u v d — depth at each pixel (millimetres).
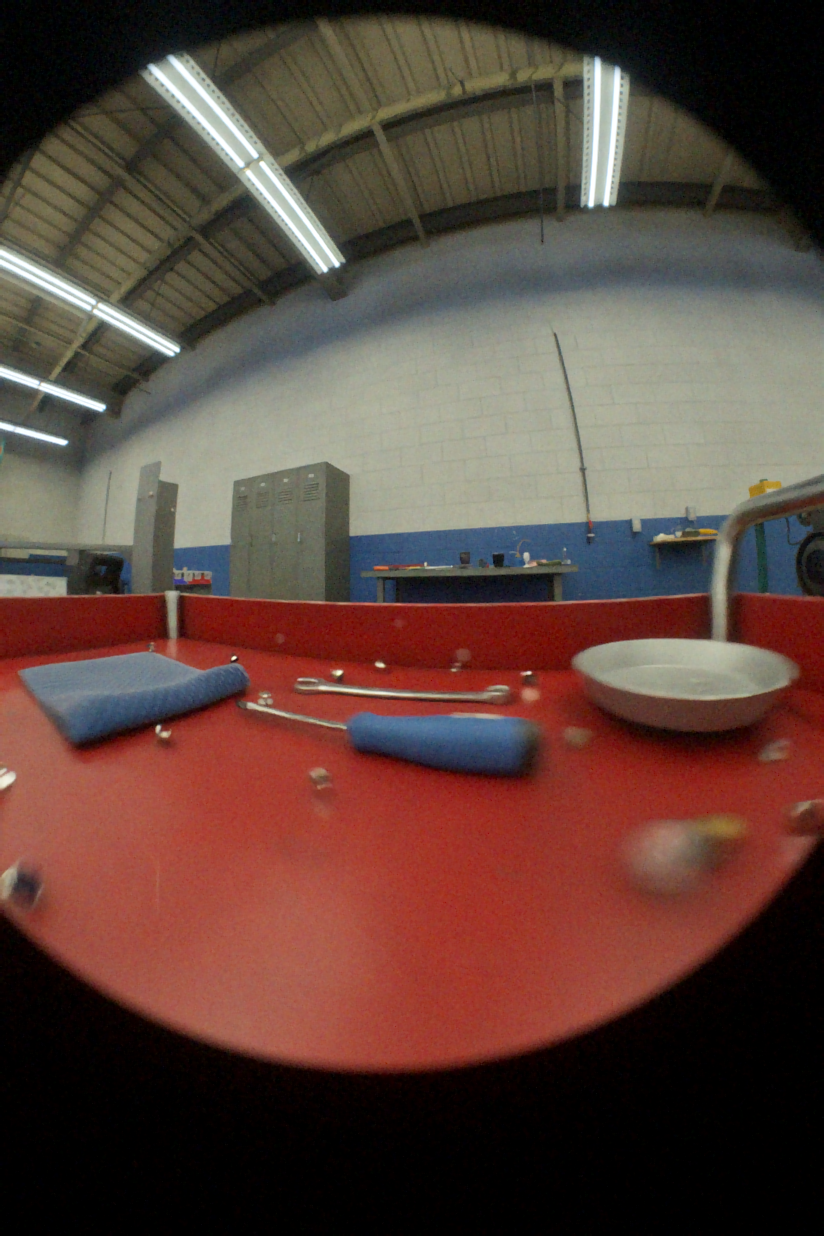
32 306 2758
